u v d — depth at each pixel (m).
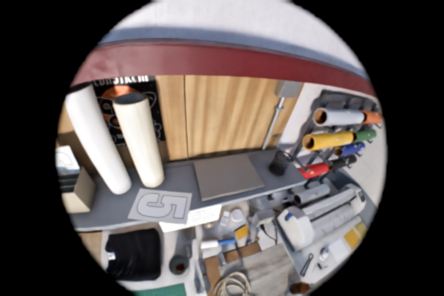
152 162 0.495
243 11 0.405
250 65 0.346
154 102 0.494
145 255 0.737
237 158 0.730
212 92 0.538
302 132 0.932
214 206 0.553
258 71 0.363
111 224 0.440
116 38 0.350
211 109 0.585
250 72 0.359
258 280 0.745
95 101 0.329
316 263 0.905
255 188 0.626
